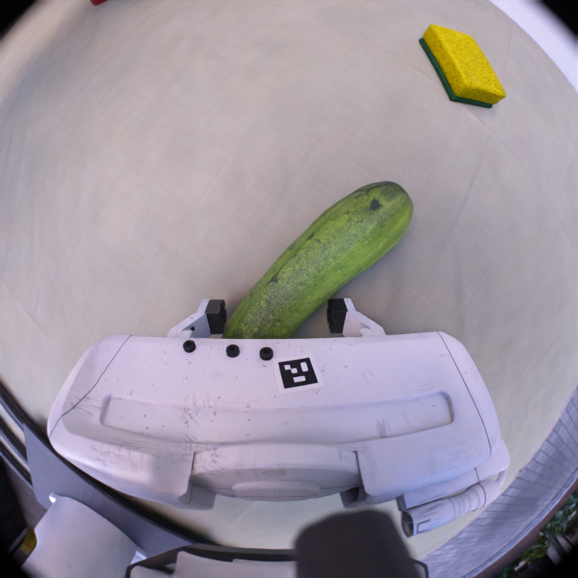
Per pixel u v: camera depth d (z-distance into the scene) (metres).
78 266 0.172
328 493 0.078
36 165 0.158
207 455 0.060
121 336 0.109
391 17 0.146
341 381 0.092
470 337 0.184
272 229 0.172
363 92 0.160
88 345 0.180
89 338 0.179
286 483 0.061
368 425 0.077
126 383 0.085
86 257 0.171
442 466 0.058
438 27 0.117
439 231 0.174
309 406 0.083
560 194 0.169
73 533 0.129
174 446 0.065
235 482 0.063
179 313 0.178
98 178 0.164
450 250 0.176
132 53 0.147
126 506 0.181
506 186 0.169
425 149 0.166
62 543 0.104
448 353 0.101
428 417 0.077
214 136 0.164
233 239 0.173
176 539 0.182
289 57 0.155
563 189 0.168
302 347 0.108
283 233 0.173
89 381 0.081
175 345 0.106
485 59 0.121
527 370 0.192
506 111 0.159
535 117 0.158
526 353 0.189
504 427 0.200
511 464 0.211
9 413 0.170
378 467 0.061
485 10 0.131
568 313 0.186
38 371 0.183
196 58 0.153
